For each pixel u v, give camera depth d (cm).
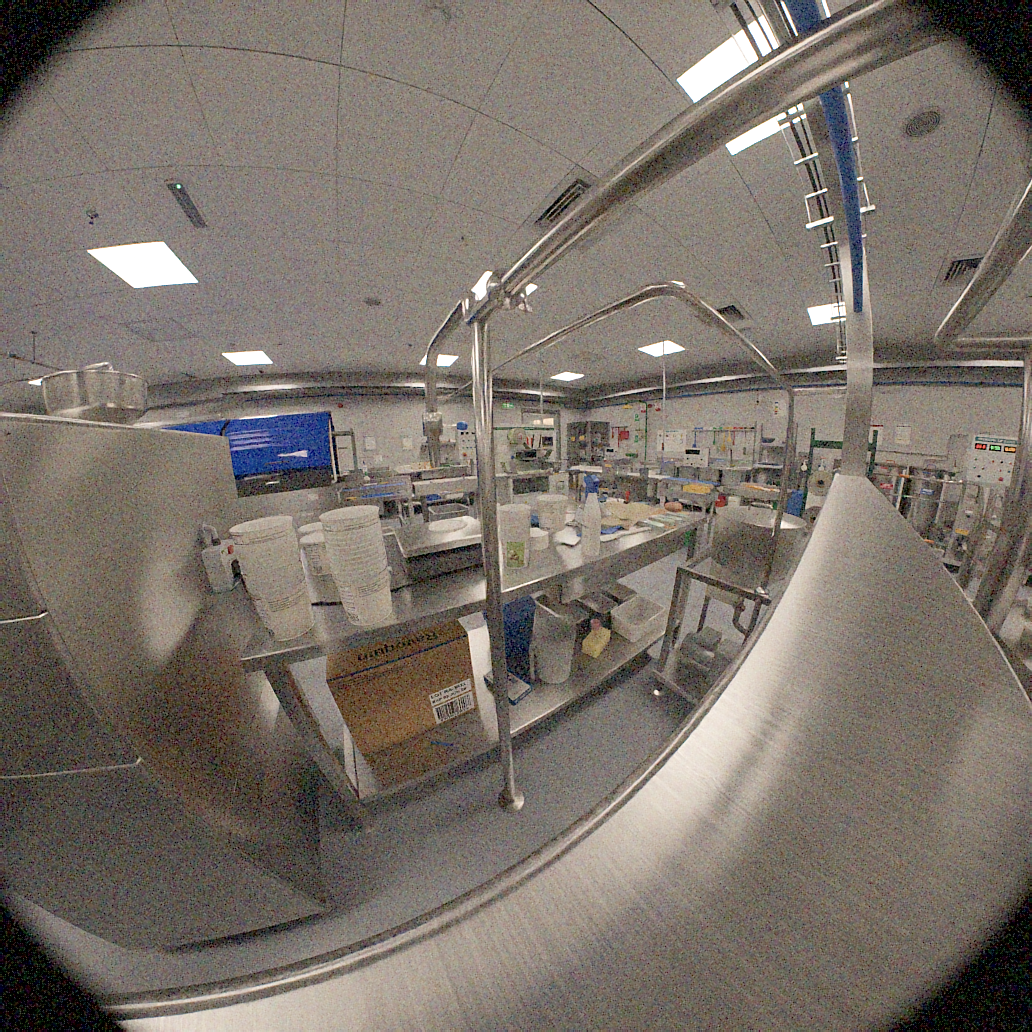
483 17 32.6
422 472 521.2
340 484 241.1
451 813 73.1
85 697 13.5
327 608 61.0
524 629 126.8
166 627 31.5
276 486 210.9
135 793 15.6
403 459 542.4
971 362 120.5
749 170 81.0
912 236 68.6
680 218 129.1
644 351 406.3
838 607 6.6
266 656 43.0
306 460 239.8
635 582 240.3
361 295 216.9
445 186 112.5
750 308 226.0
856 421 44.1
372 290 212.1
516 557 82.6
